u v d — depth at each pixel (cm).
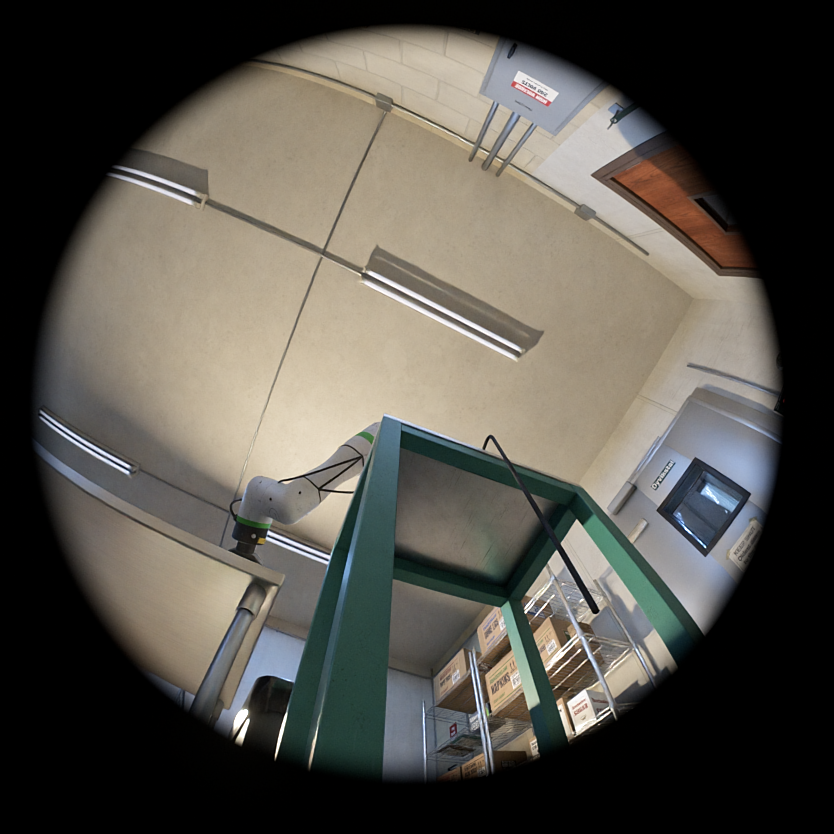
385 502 37.3
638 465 202.5
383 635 22.0
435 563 74.1
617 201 163.1
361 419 246.8
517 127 146.4
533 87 99.0
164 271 214.4
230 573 73.5
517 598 72.9
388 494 39.0
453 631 314.3
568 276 215.3
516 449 253.5
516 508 69.6
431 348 230.6
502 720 172.6
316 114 185.9
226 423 248.4
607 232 203.4
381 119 185.7
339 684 17.8
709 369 185.4
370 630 22.0
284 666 271.0
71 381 238.4
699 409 172.8
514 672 176.5
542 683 53.7
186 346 230.5
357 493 64.5
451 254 212.2
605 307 221.0
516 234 207.9
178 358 233.2
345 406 243.8
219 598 76.3
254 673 252.8
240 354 232.4
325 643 48.5
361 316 224.3
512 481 63.5
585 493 65.4
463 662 225.9
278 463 258.3
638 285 215.9
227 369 235.7
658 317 222.2
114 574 75.6
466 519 70.4
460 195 201.2
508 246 210.3
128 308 221.7
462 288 218.5
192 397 242.3
